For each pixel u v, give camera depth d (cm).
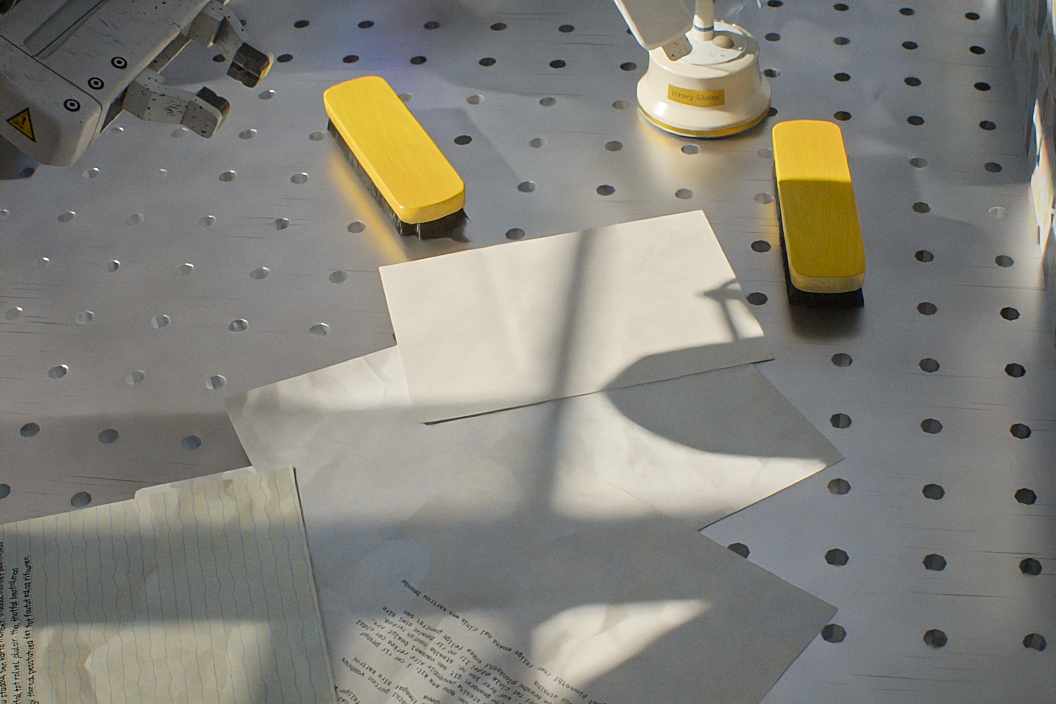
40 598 86.5
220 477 92.5
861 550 85.8
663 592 84.5
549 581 85.5
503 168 112.4
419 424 94.6
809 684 79.7
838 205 102.4
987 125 114.0
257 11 130.6
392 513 89.7
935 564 85.7
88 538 89.6
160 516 90.4
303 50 125.5
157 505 91.0
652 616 83.4
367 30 127.0
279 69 123.7
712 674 80.5
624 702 79.6
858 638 81.5
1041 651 79.9
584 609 84.0
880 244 104.2
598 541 87.3
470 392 96.3
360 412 95.7
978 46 121.0
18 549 89.2
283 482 91.8
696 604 83.8
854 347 97.3
